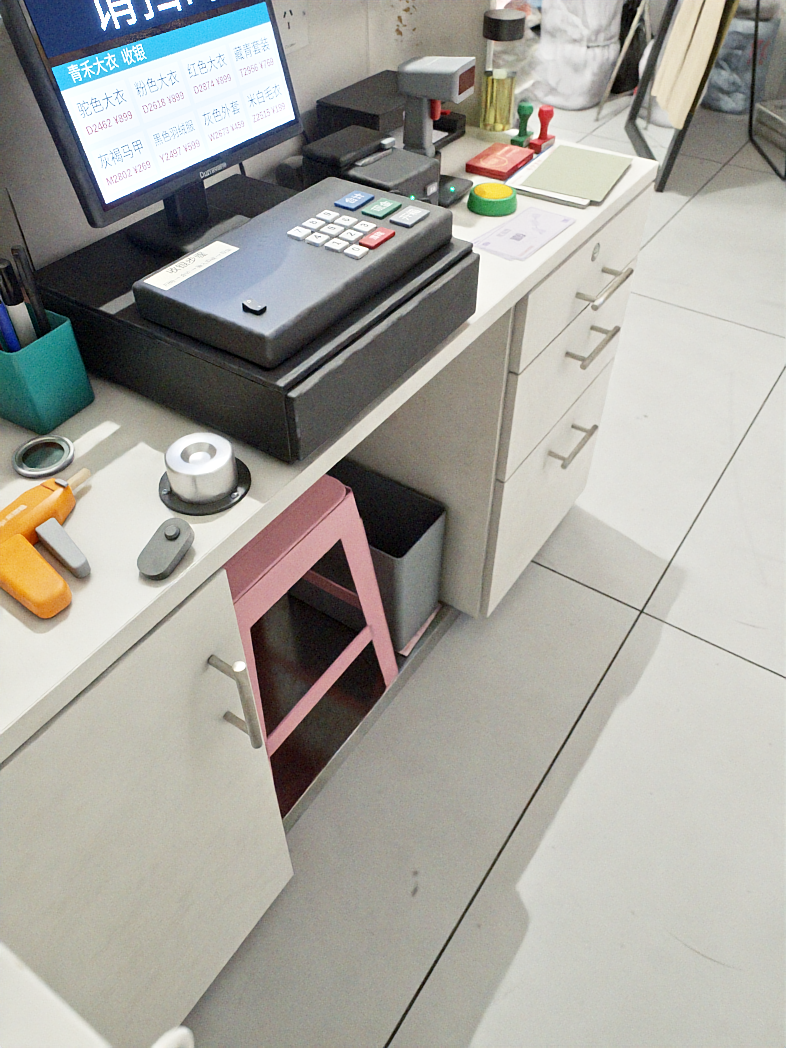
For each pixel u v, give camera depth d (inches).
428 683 58.64
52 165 37.46
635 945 46.01
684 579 65.72
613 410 81.96
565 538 69.07
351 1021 43.35
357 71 52.70
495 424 47.35
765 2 135.94
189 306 28.33
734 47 137.90
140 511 28.37
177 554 26.10
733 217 114.03
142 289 29.26
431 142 45.73
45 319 29.97
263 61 32.89
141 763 28.34
